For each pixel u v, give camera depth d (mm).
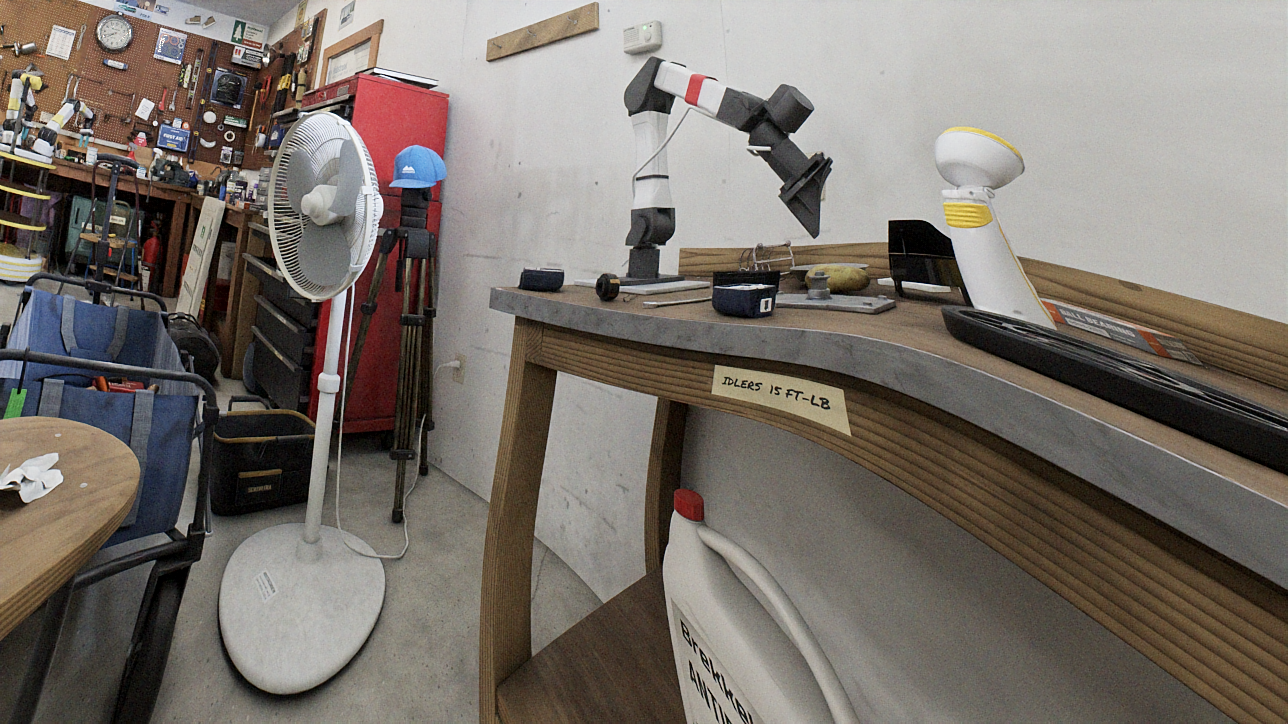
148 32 5047
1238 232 567
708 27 1355
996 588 631
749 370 503
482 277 1828
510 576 683
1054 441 314
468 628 900
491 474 1417
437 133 2218
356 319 1835
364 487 1425
